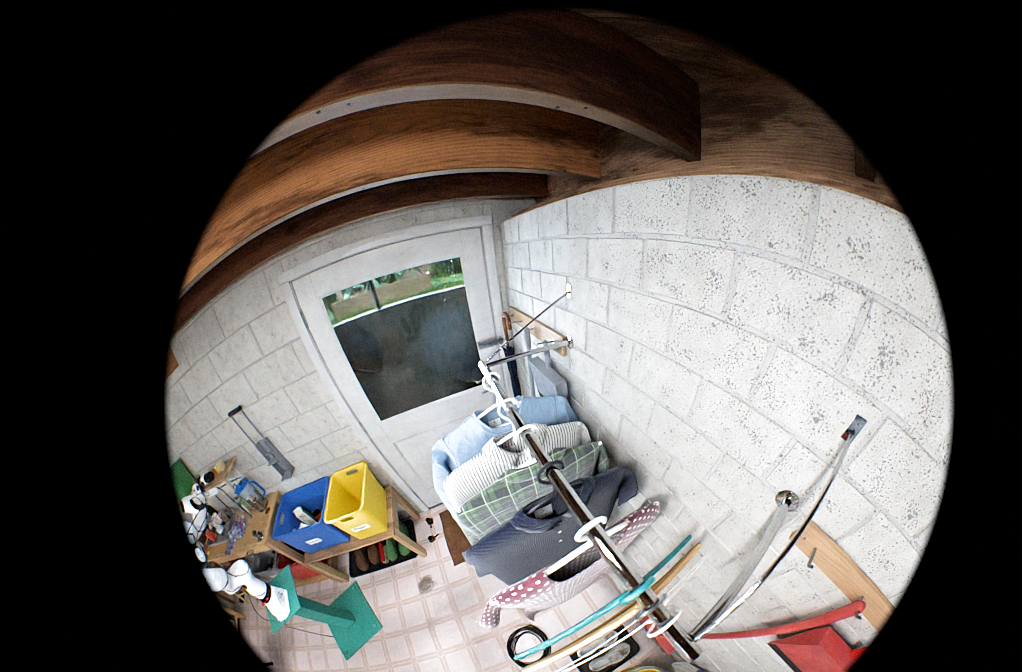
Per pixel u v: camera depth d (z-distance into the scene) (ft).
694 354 1.302
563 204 1.759
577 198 1.581
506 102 1.069
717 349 1.146
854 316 0.448
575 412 3.150
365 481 3.566
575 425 2.232
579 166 1.796
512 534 1.372
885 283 0.270
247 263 1.031
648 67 0.466
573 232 1.827
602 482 1.645
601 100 0.611
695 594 1.889
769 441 0.989
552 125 1.388
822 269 0.508
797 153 0.475
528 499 1.819
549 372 2.954
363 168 0.929
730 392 1.168
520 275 3.182
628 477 1.955
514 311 3.747
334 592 3.310
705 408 1.350
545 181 2.715
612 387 2.218
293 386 2.521
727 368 1.127
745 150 0.749
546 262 2.434
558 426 2.121
